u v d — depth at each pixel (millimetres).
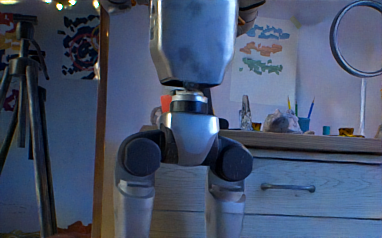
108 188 3172
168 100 2694
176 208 2598
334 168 2675
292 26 3279
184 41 2354
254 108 3256
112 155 3174
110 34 3173
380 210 2698
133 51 3186
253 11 2558
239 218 2475
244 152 2436
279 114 2704
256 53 3257
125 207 2370
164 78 2391
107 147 3171
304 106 3286
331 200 2673
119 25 3179
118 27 3178
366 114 3325
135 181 2396
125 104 3182
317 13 3295
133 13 3186
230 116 3242
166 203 2594
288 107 3161
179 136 2360
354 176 2685
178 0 2344
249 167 2448
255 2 2491
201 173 2610
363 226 2689
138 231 2383
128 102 3183
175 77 2354
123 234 2379
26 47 2817
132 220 2375
